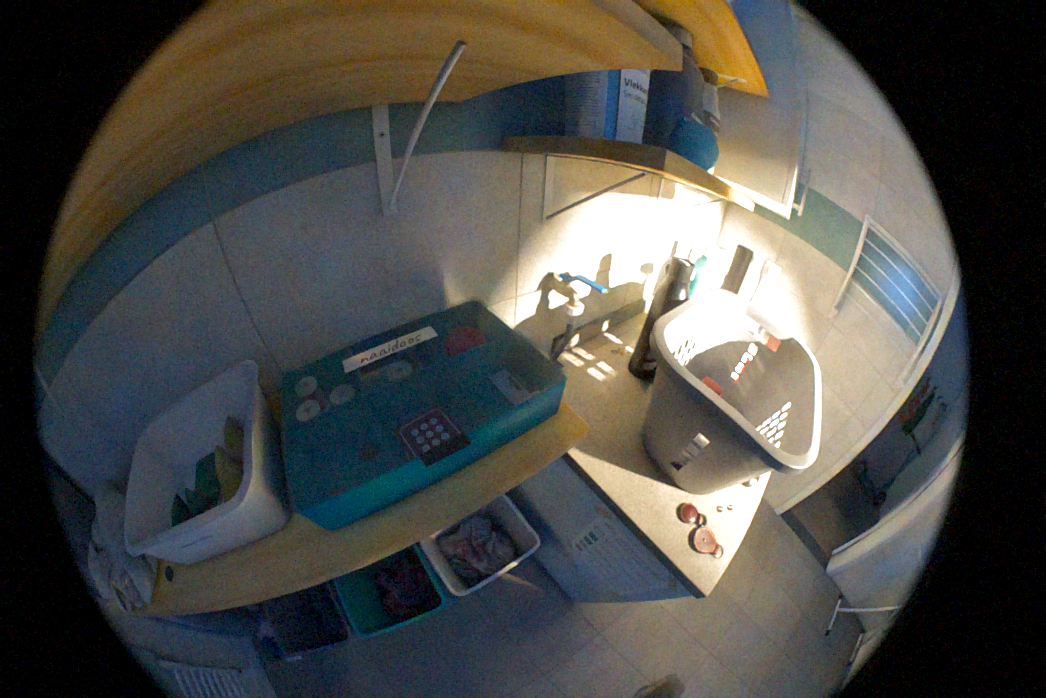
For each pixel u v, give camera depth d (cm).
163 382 16.9
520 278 46.3
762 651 36.6
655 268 73.7
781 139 22.7
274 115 10.1
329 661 54.6
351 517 19.1
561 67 10.8
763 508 103.0
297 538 17.7
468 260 38.3
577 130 21.8
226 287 19.7
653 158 15.9
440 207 30.9
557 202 40.2
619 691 50.0
